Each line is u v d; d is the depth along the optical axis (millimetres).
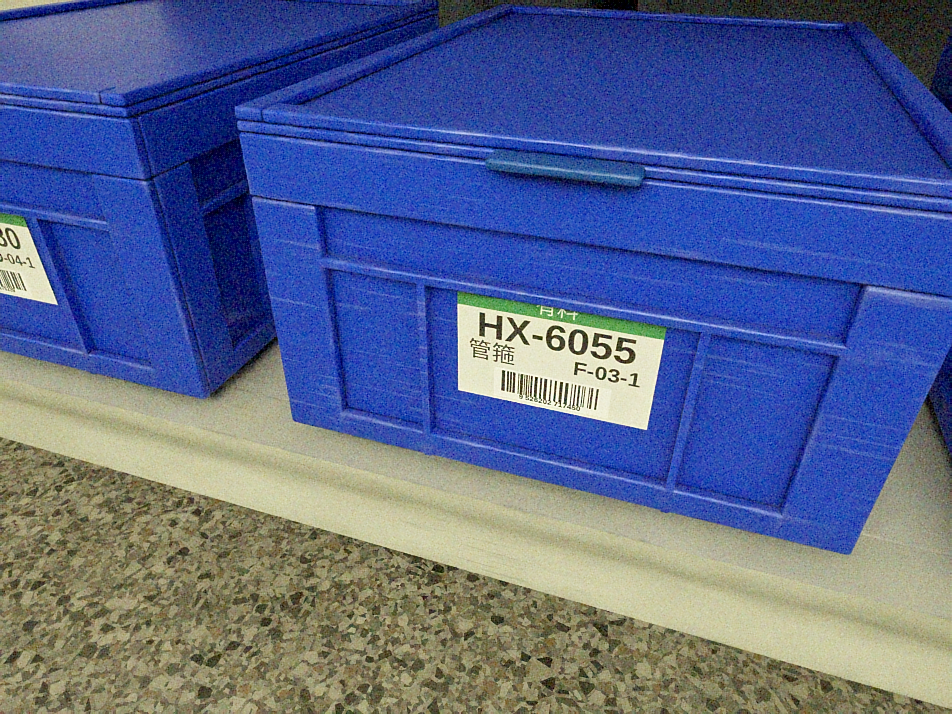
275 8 610
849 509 301
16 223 388
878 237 237
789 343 268
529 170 252
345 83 353
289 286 338
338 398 370
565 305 292
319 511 405
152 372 410
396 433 369
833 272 248
